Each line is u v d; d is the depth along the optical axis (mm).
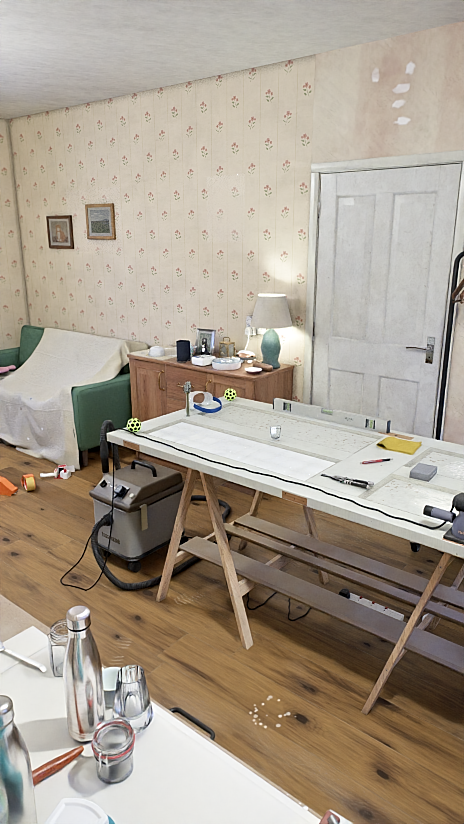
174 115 4115
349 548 3243
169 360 4096
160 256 4499
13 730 881
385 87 3175
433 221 3180
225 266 4124
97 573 3017
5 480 3929
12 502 3813
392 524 1793
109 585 2915
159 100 4170
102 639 2532
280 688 2258
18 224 5558
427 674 2329
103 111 4541
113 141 4544
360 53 3220
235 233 4007
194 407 2889
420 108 3087
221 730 2072
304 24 2898
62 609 2734
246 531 2898
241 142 3819
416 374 3419
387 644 2495
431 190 3143
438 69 2993
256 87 3663
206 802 998
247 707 2170
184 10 2707
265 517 3596
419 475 2103
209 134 3963
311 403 3927
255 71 3643
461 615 2256
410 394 3475
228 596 2822
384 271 3404
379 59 3164
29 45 3216
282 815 976
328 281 3645
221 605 2755
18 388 4805
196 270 4302
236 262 4056
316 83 3413
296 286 3795
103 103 4522
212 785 1028
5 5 2654
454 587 2462
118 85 4083
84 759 1079
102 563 2868
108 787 1025
